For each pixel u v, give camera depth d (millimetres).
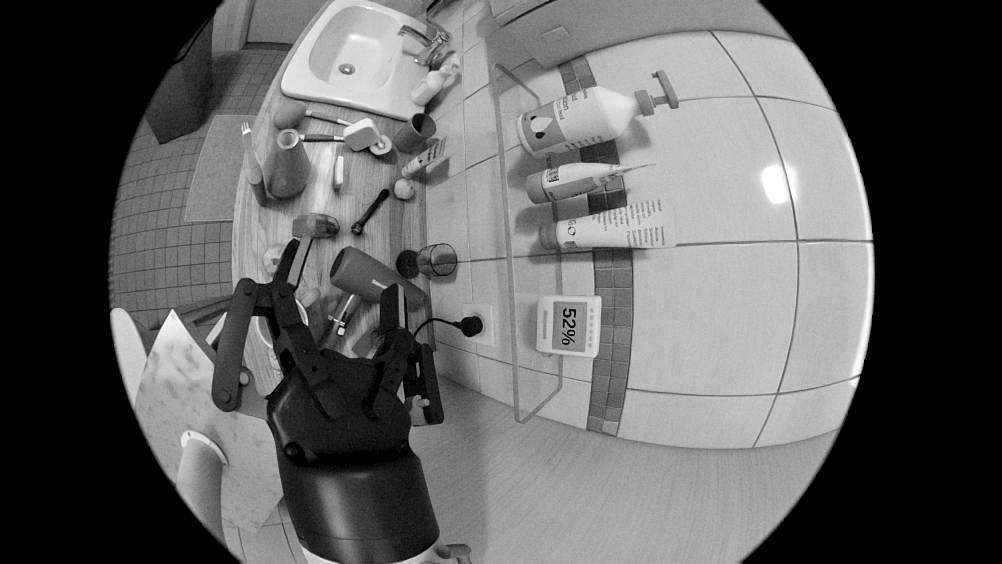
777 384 104
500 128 232
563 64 282
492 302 435
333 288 392
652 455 204
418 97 473
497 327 430
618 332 280
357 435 79
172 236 305
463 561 53
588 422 307
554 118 214
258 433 205
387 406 96
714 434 162
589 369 310
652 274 246
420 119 455
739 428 134
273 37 400
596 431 296
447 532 136
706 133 166
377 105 418
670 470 162
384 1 531
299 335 75
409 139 451
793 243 99
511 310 241
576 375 324
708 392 184
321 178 363
